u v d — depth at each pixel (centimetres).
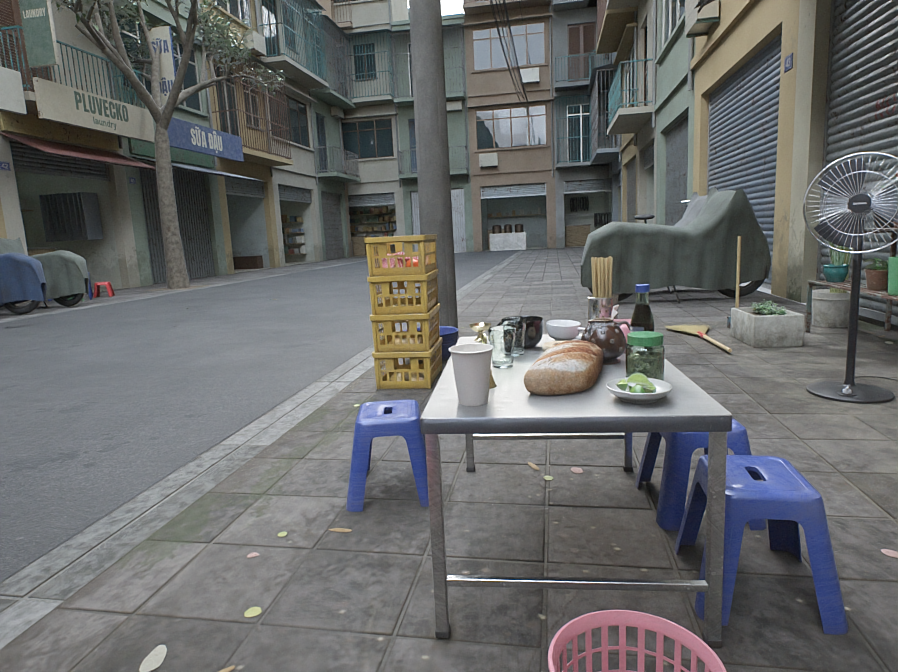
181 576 142.6
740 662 106.1
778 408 246.1
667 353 361.2
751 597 124.1
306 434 243.2
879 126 430.9
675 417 102.9
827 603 112.0
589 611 122.3
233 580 139.8
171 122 1240.4
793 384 280.7
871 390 254.8
